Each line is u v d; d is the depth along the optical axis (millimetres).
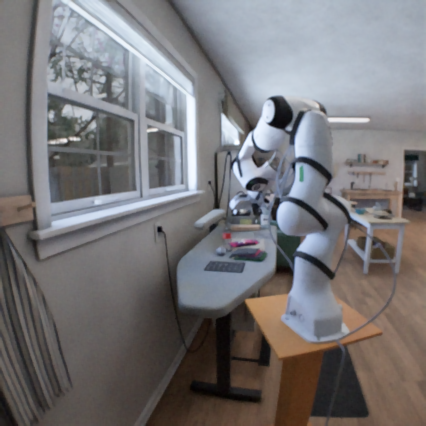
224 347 1313
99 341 915
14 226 587
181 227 1824
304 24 1743
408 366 1395
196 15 1666
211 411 1264
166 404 1314
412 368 1366
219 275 1112
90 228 881
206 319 2314
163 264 1530
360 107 4138
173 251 1683
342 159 6466
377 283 2785
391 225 2930
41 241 663
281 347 624
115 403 969
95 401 844
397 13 1398
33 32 573
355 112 4533
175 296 1712
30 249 637
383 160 6034
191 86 2017
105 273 983
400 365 1423
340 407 1187
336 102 3955
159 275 1474
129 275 1159
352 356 1620
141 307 1259
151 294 1371
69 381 680
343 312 764
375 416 1076
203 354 1804
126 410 1046
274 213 7151
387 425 999
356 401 1206
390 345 1657
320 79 2960
